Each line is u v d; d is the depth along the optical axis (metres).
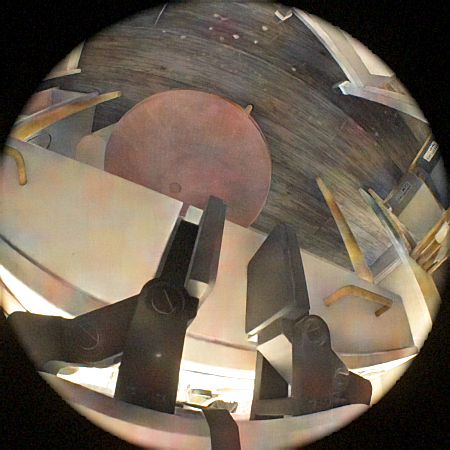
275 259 0.074
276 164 0.782
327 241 1.013
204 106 0.272
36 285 0.091
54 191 0.149
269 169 0.346
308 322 0.056
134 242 0.157
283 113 0.643
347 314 0.201
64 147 0.584
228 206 0.375
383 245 0.985
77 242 0.132
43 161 0.163
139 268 0.144
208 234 0.061
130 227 0.165
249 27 0.433
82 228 0.142
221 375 0.130
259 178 0.342
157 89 0.617
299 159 0.753
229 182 0.344
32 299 0.100
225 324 0.142
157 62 0.541
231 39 0.474
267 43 0.470
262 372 0.058
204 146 0.306
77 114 0.558
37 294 0.089
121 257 0.143
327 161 0.737
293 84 0.562
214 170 0.333
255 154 0.316
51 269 0.107
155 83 0.600
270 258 0.078
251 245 0.215
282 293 0.060
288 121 0.660
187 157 0.322
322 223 0.941
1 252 0.084
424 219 0.554
